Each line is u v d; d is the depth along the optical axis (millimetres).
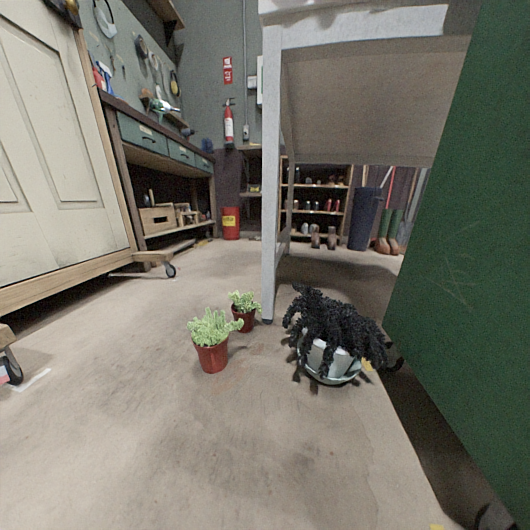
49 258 701
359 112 712
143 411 416
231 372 523
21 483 286
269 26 357
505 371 195
